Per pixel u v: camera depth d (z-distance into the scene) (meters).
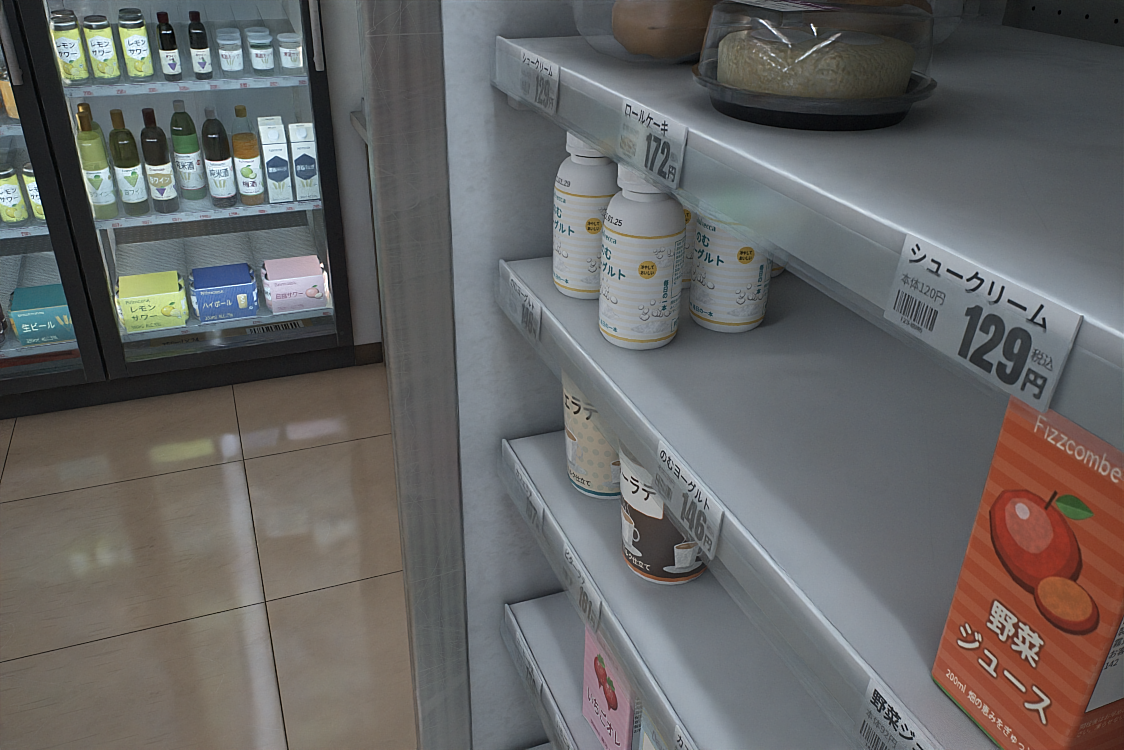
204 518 2.285
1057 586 0.257
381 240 0.621
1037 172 0.330
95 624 1.957
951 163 0.339
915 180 0.318
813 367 0.519
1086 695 0.256
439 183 0.616
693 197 0.584
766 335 0.555
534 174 0.643
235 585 2.072
